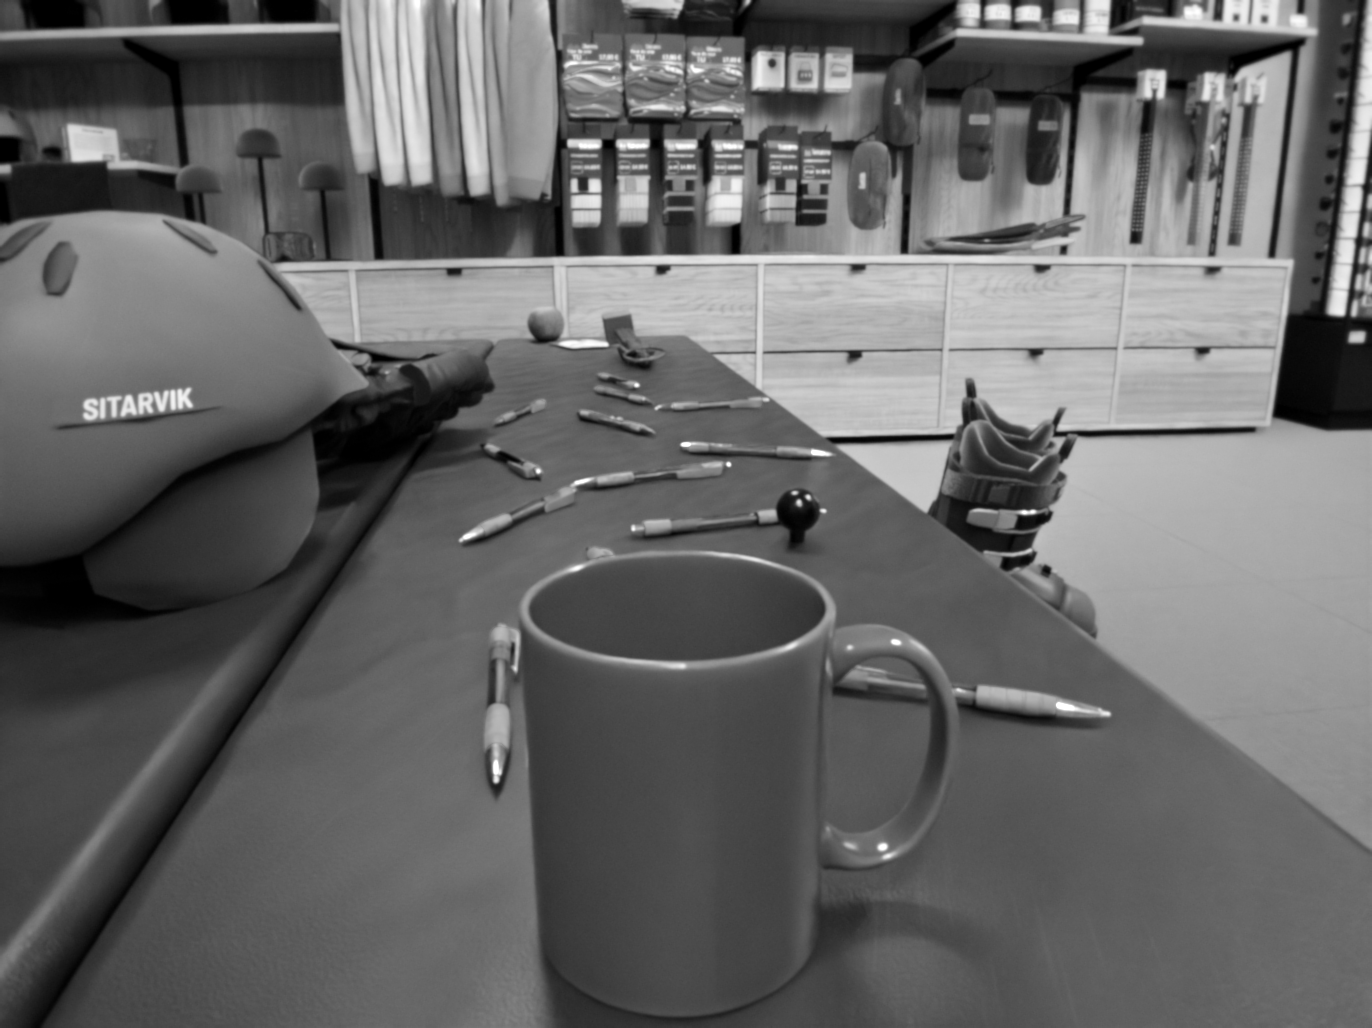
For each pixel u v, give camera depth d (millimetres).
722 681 209
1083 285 3031
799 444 910
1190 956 250
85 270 452
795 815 230
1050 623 478
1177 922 263
